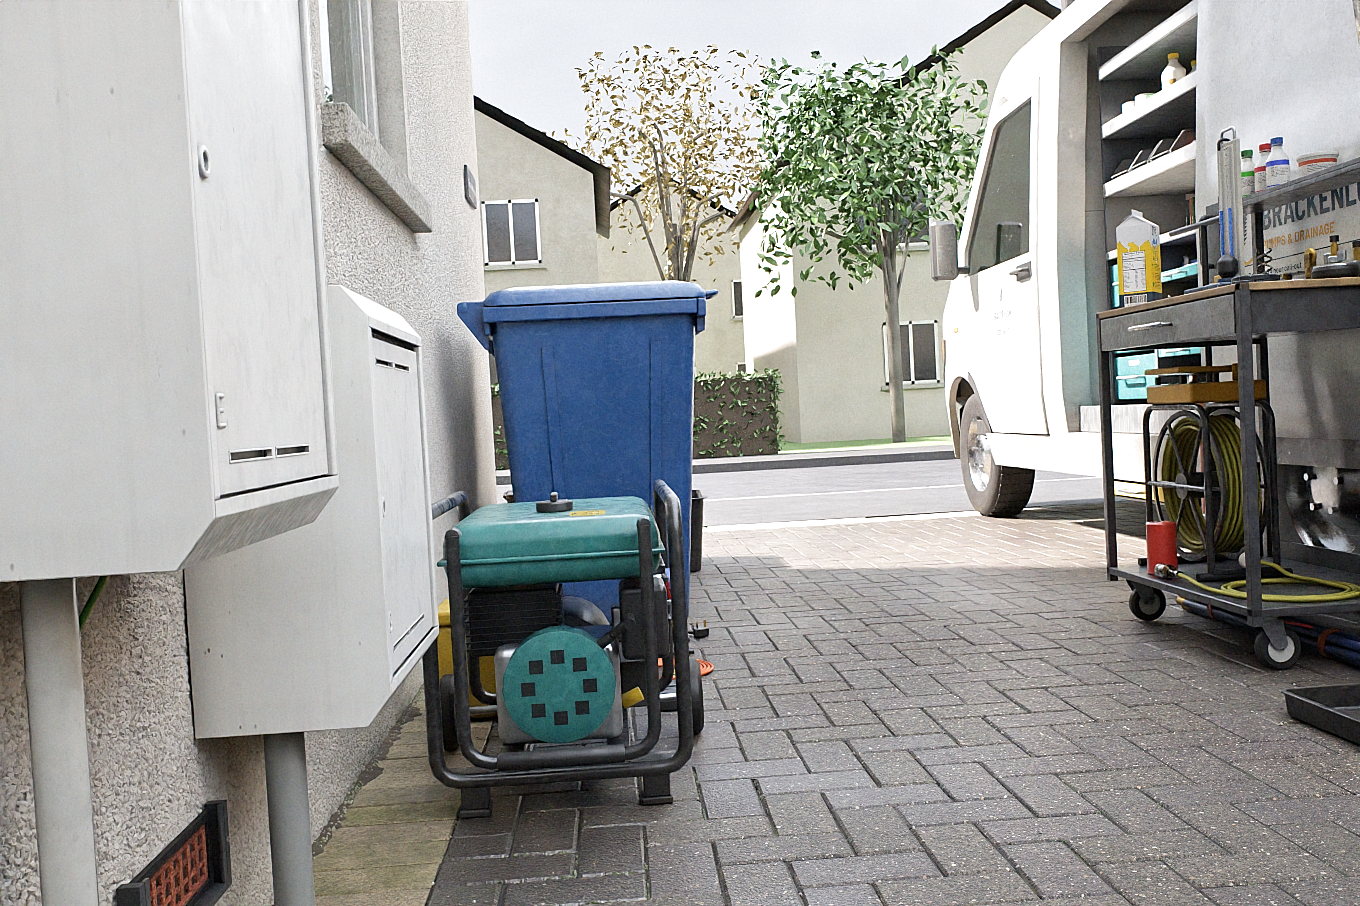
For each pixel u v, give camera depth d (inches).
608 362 141.96
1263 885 61.85
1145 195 199.54
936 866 67.00
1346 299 105.29
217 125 37.16
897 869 66.55
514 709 77.99
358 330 55.09
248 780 63.13
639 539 75.79
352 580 55.41
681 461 143.98
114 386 33.82
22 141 33.48
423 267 136.54
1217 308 108.07
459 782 76.54
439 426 142.82
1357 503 131.23
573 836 74.49
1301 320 105.11
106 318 33.75
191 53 35.09
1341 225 123.78
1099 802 75.60
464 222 182.85
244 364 38.57
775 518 282.29
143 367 33.85
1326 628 111.93
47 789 36.93
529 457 142.14
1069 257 201.27
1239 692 100.61
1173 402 126.09
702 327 142.76
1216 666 110.21
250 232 40.07
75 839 37.22
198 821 54.36
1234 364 122.94
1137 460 177.46
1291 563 130.16
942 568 184.22
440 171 157.01
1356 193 121.06
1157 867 64.78
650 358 142.32
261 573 55.16
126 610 48.81
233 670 55.22
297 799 57.08
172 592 53.88
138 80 33.61
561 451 142.25
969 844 69.63
